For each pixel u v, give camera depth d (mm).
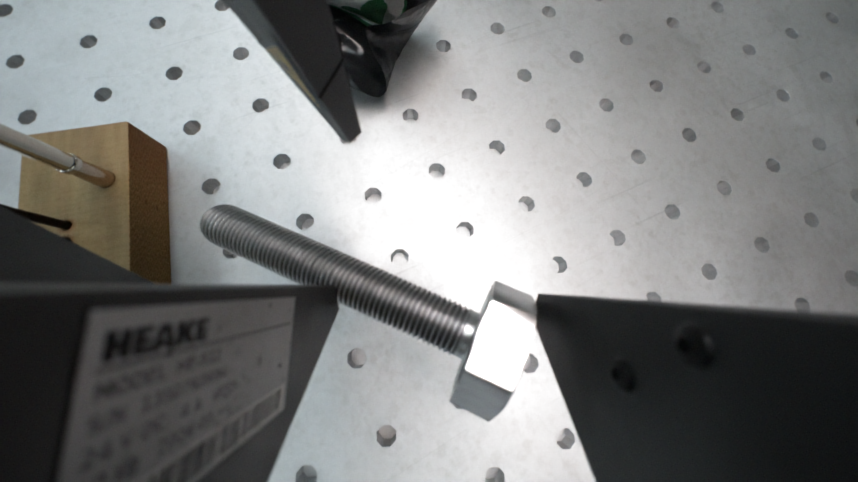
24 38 227
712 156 241
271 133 222
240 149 218
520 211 221
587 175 232
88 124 215
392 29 194
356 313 199
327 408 186
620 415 56
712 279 220
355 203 215
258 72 232
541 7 262
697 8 273
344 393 188
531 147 233
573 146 235
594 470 64
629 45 259
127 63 227
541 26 258
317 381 189
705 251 223
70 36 229
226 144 218
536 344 202
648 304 50
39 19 231
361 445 183
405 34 226
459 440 187
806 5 281
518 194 224
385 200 217
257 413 56
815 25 277
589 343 68
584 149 235
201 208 207
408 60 243
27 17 231
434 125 232
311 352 82
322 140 224
